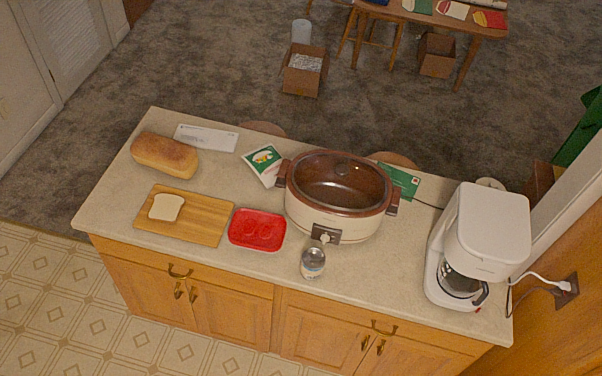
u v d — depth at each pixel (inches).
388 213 57.81
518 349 58.43
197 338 88.01
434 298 56.11
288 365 86.35
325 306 60.84
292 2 162.96
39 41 108.20
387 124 128.67
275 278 57.62
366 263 59.91
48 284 92.10
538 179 74.48
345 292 57.15
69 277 93.37
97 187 63.69
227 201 63.33
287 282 57.50
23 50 104.03
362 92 136.19
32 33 105.53
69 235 99.12
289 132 123.60
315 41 149.85
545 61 153.79
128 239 59.40
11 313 87.96
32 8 103.53
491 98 139.52
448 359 64.62
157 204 61.43
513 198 51.44
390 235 62.89
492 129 131.05
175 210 61.09
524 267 61.51
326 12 160.86
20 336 85.50
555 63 153.56
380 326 61.33
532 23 167.83
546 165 76.57
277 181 59.28
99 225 60.04
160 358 85.19
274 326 73.25
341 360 76.09
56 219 101.25
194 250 58.97
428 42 147.59
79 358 84.00
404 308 56.50
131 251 62.88
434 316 56.19
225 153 69.46
